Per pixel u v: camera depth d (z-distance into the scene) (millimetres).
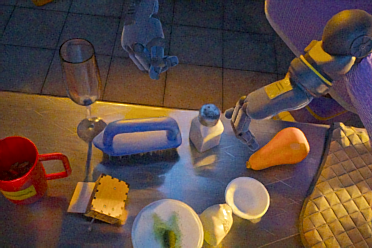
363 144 756
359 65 499
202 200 688
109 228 645
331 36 493
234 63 2095
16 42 2030
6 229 628
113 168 706
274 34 2254
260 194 694
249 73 2065
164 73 2008
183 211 516
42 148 715
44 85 1891
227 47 2158
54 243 623
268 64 2114
